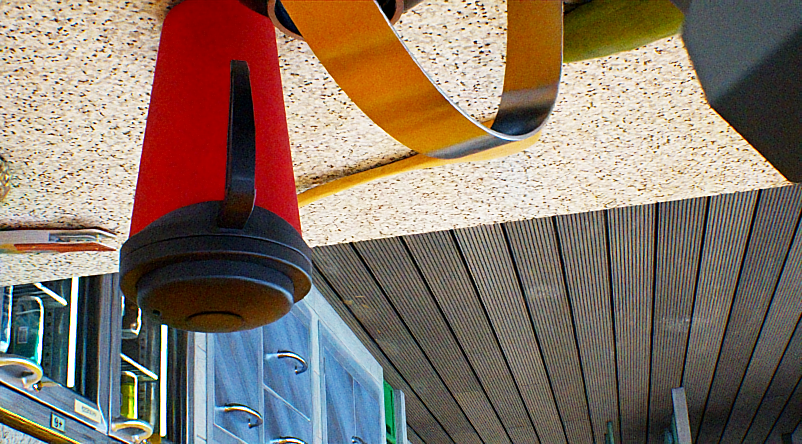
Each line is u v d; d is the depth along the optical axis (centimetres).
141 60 67.0
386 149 80.0
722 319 446.2
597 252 366.9
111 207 86.4
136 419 209.1
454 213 91.3
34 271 98.0
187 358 251.3
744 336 471.5
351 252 354.5
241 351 292.2
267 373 312.5
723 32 5.2
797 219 350.5
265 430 303.4
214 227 53.6
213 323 57.1
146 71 68.2
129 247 55.1
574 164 84.0
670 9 59.0
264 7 48.5
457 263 368.9
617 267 381.7
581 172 85.4
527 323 433.7
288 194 57.8
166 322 57.5
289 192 58.0
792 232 360.8
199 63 58.6
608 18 61.3
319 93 72.1
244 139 51.9
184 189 55.0
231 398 279.1
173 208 54.7
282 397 323.9
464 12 64.4
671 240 361.3
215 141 56.3
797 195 332.4
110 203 85.7
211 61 58.6
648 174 86.4
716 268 389.1
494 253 362.7
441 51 68.2
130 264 54.7
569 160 83.3
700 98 75.4
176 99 57.9
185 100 57.6
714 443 694.2
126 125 74.4
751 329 462.2
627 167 85.0
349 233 94.0
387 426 490.9
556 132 79.0
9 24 62.3
